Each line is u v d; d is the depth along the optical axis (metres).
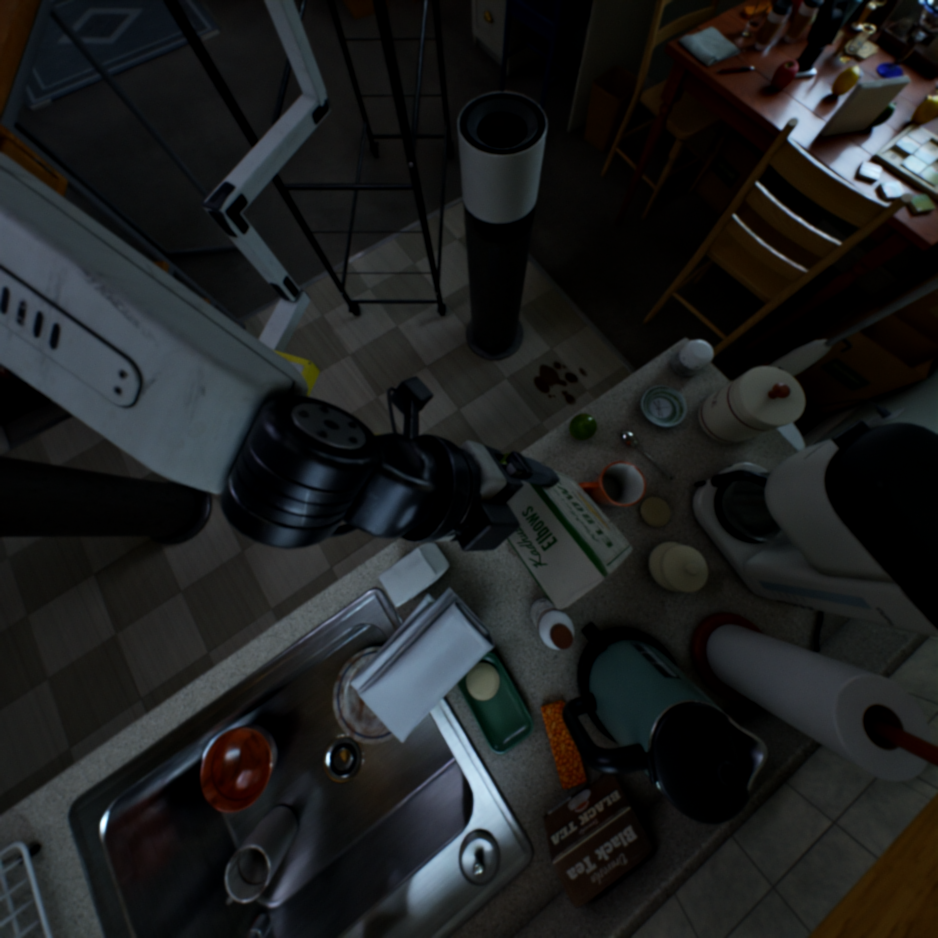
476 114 0.894
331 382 1.744
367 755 0.719
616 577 0.637
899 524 0.373
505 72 2.131
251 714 0.741
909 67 1.225
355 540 1.540
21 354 0.141
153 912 0.542
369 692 0.557
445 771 0.703
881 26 1.266
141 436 0.143
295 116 0.544
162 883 0.568
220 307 1.652
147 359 0.132
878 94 1.043
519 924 0.512
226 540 1.546
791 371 1.257
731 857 0.437
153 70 2.375
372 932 0.510
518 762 0.564
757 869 0.412
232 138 2.198
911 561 0.365
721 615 0.607
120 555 1.534
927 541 0.367
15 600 1.489
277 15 0.467
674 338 1.789
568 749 0.556
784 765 0.478
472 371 1.752
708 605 0.623
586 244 1.952
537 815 0.546
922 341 1.346
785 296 1.236
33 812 0.553
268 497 0.135
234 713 0.587
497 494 0.229
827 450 0.435
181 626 1.456
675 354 0.741
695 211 2.006
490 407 1.700
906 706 0.371
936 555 0.364
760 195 1.094
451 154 2.095
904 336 1.377
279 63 2.380
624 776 0.558
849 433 0.413
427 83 2.312
